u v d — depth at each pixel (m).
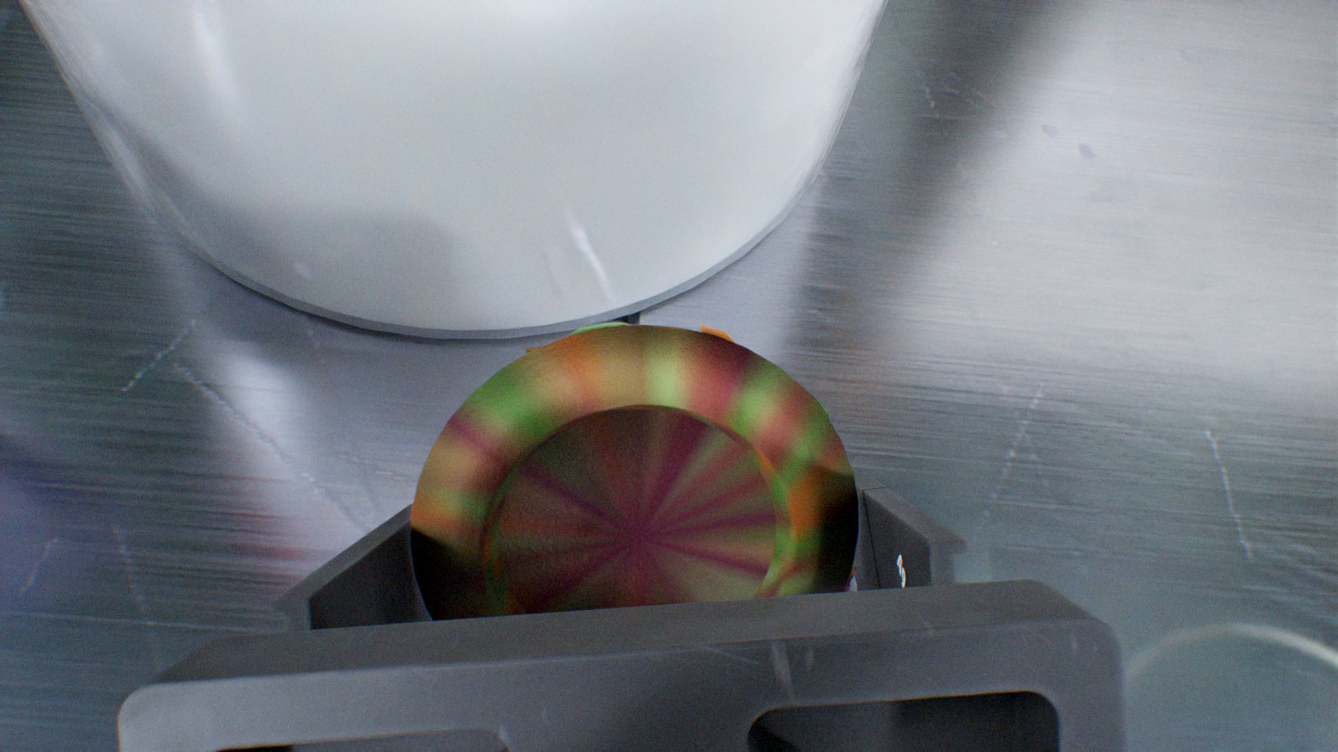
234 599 0.256
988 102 0.350
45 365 0.278
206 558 0.260
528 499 0.197
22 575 0.254
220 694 0.116
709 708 0.117
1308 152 0.354
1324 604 0.282
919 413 0.296
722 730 0.117
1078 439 0.297
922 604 0.127
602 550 0.201
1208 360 0.313
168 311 0.288
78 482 0.265
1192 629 0.275
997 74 0.356
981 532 0.282
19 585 0.253
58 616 0.250
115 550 0.258
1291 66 0.371
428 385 0.286
